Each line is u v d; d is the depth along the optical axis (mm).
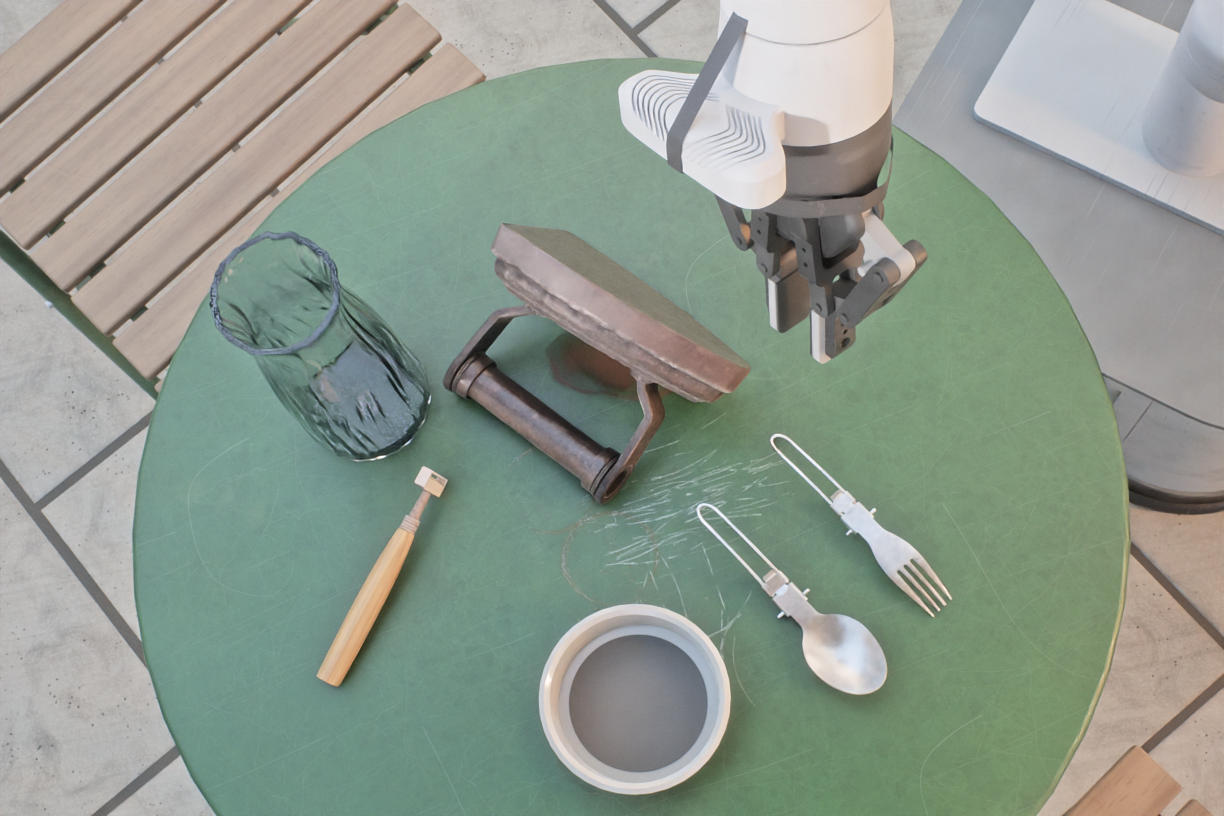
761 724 1021
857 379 1070
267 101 1428
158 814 1752
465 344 1098
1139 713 1694
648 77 762
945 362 1067
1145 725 1691
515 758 1029
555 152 1126
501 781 1026
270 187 1411
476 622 1052
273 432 1094
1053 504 1039
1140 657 1708
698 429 1070
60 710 1790
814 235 812
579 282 993
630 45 1927
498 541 1063
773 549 1047
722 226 1103
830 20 710
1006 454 1049
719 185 731
